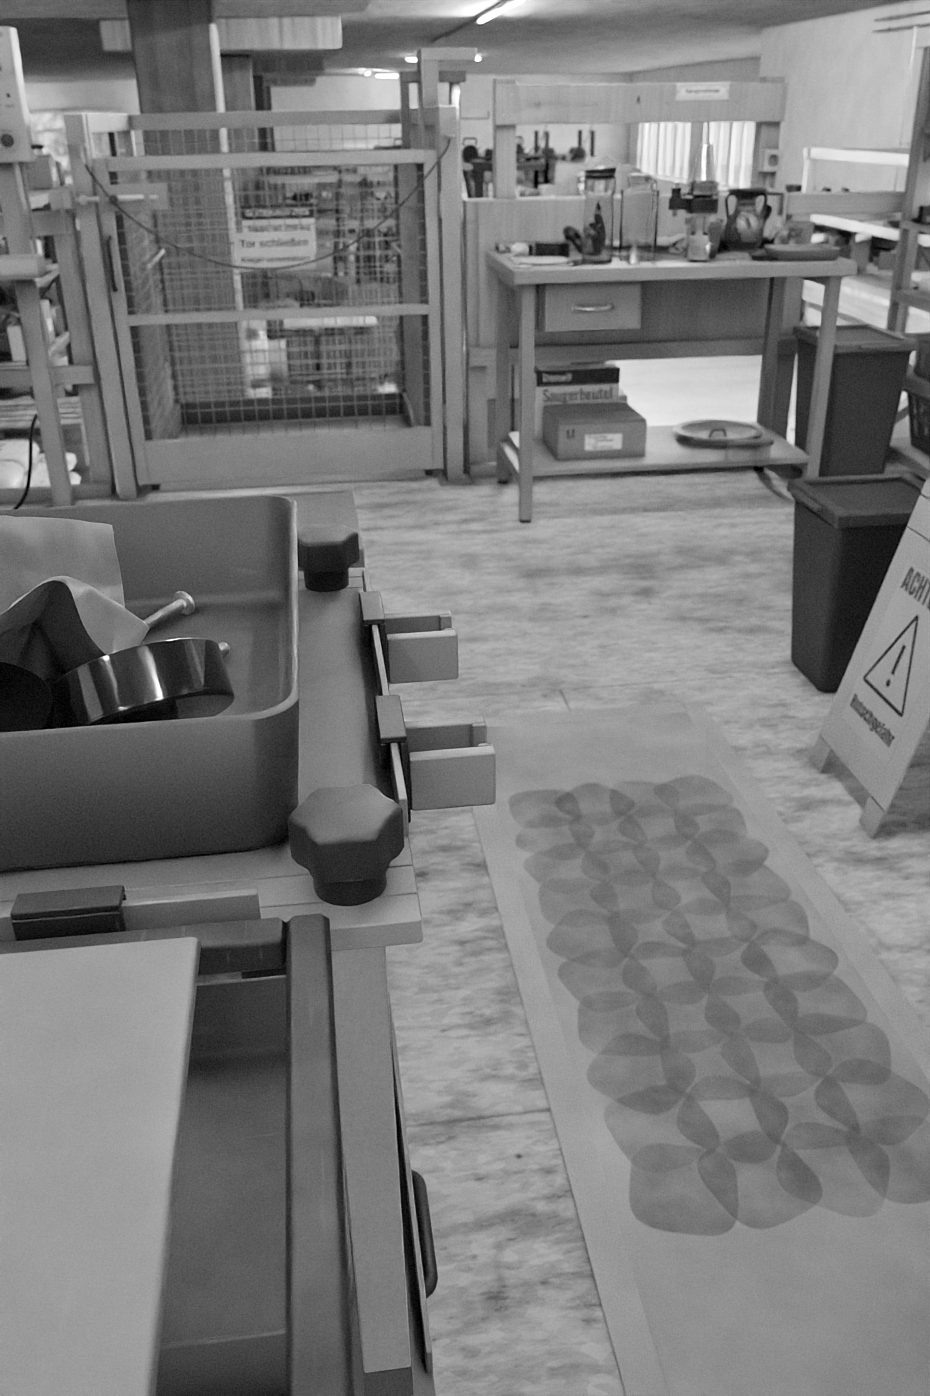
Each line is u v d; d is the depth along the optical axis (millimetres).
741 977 1793
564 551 3545
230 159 3654
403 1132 811
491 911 1956
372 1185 534
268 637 684
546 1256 1361
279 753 468
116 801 465
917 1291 1306
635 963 1827
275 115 4631
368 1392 604
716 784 2307
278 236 3785
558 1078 1610
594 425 3762
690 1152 1491
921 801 2244
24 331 3695
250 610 721
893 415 3961
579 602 3177
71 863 479
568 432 3761
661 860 2077
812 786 2300
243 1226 761
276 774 472
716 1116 1545
